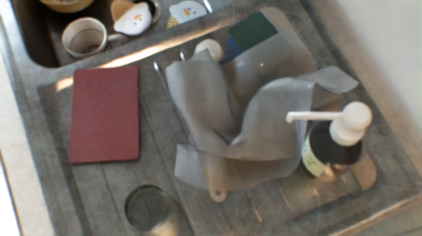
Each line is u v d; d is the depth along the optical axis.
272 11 0.721
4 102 0.661
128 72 0.668
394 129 0.644
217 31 0.712
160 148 0.635
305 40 0.698
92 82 0.662
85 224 0.594
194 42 0.704
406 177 0.615
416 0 0.075
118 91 0.657
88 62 0.684
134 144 0.628
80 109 0.646
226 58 0.693
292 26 0.710
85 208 0.606
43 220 0.596
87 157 0.621
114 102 0.651
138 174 0.622
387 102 0.660
